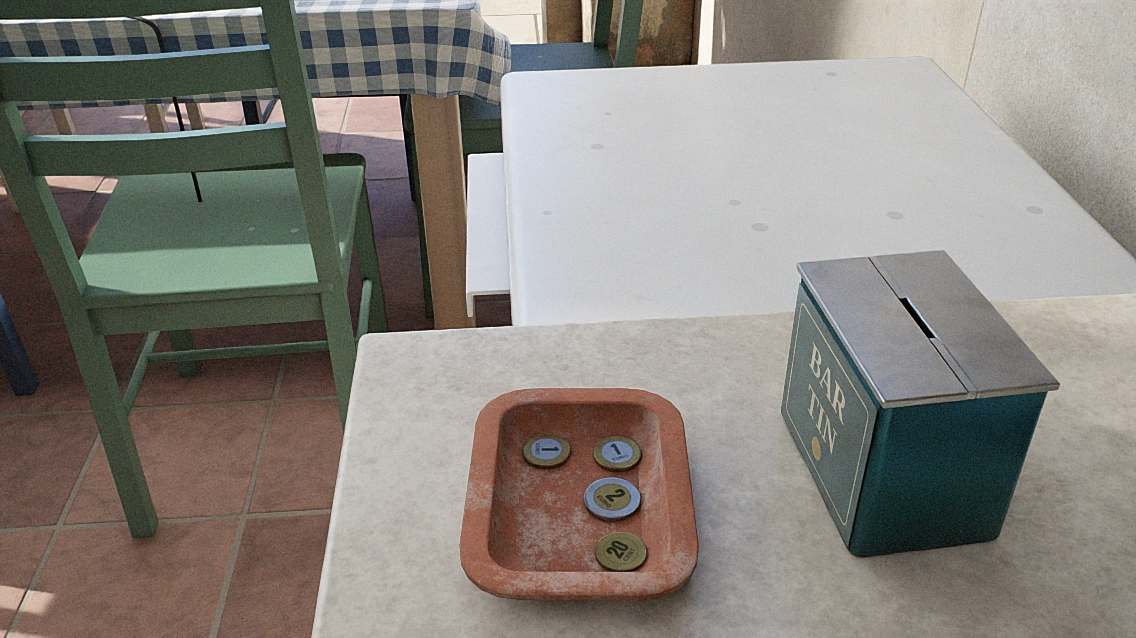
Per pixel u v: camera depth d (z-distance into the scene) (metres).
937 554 0.437
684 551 0.417
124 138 1.304
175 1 1.185
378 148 2.898
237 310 1.505
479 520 0.432
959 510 0.426
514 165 0.908
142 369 1.722
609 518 0.449
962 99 1.014
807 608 0.414
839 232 0.801
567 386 0.535
